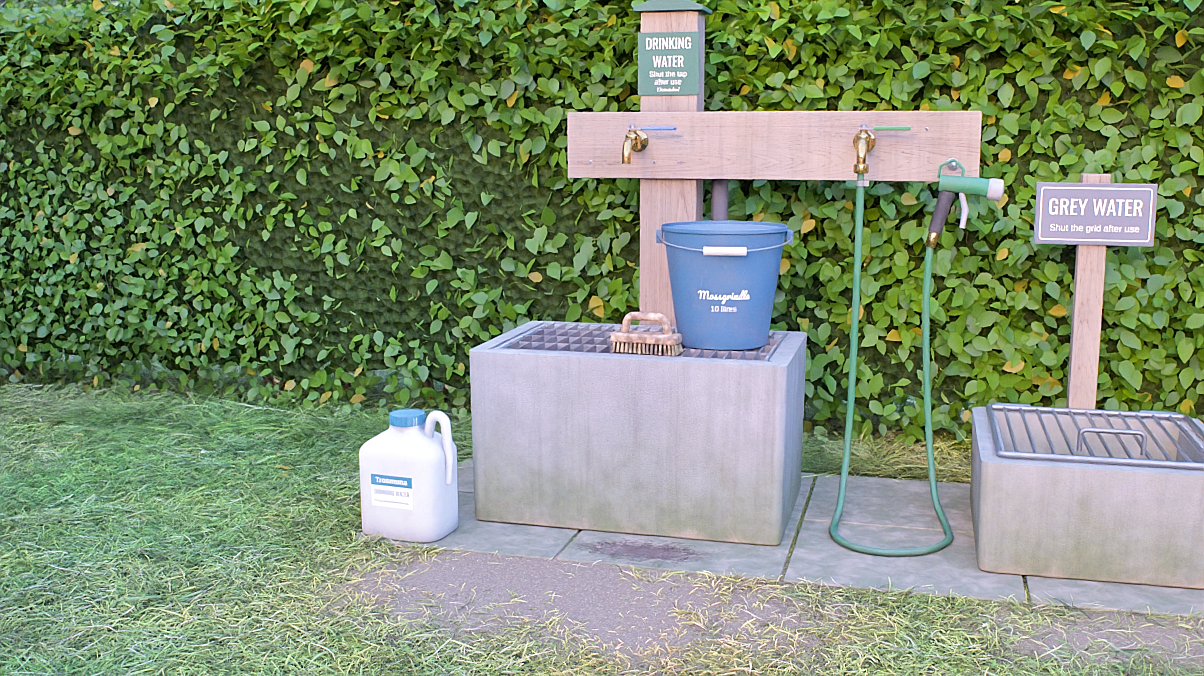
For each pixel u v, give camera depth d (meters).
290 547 2.505
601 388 2.545
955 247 3.048
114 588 2.216
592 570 2.384
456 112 3.342
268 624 2.106
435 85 3.288
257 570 2.355
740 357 2.513
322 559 2.448
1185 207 2.881
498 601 2.224
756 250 2.509
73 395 3.765
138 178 3.695
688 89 2.853
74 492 2.830
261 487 2.913
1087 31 2.793
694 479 2.524
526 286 3.368
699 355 2.556
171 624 2.114
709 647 2.015
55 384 3.951
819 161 2.782
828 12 2.942
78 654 1.954
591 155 2.926
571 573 2.368
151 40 3.581
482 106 3.289
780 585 2.300
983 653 1.985
